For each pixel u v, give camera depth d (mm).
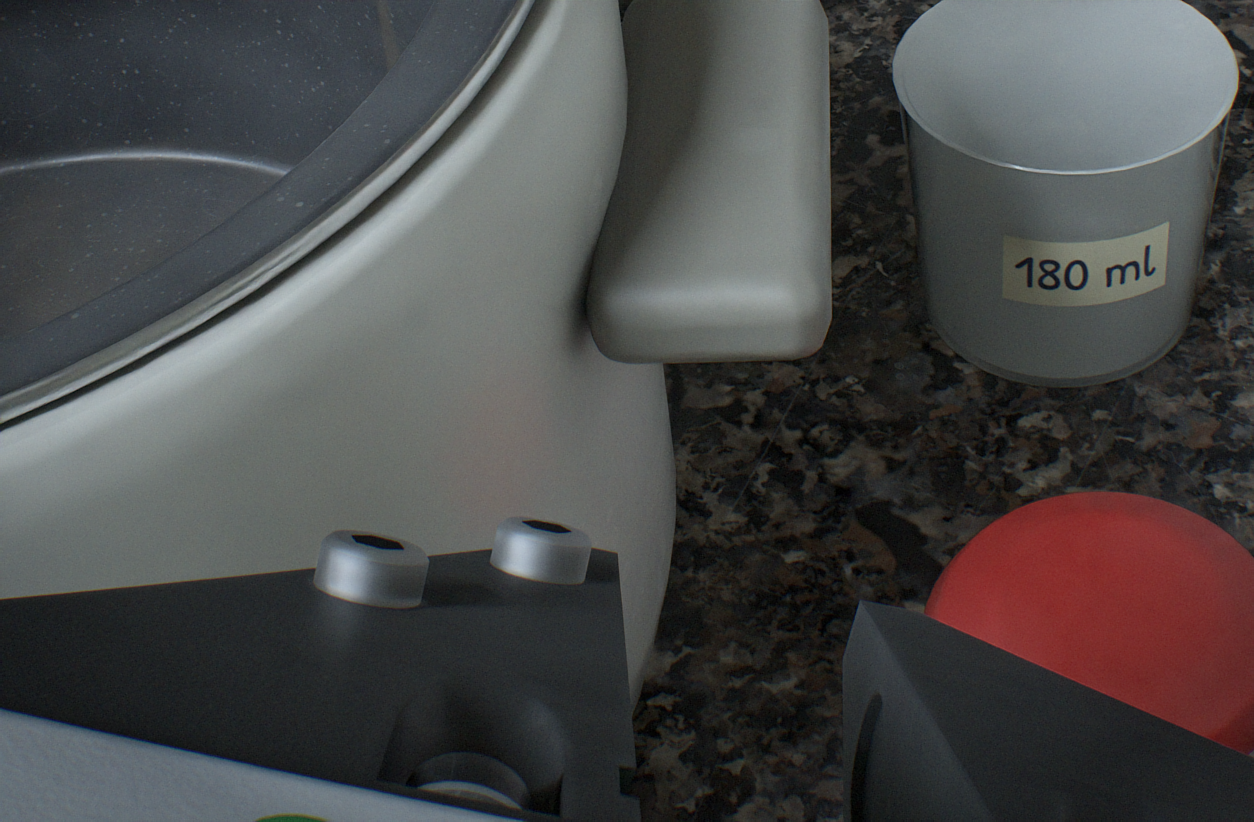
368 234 267
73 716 82
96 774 75
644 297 307
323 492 270
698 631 421
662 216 320
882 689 128
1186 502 436
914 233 516
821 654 413
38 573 247
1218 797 106
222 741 84
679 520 446
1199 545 350
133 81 471
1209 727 323
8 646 90
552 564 128
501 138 286
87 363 245
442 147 280
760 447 462
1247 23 574
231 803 75
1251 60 560
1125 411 459
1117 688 327
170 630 99
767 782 390
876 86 566
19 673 87
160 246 451
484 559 131
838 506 445
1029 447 454
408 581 114
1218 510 433
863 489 449
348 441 270
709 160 330
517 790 86
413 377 276
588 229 315
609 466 337
